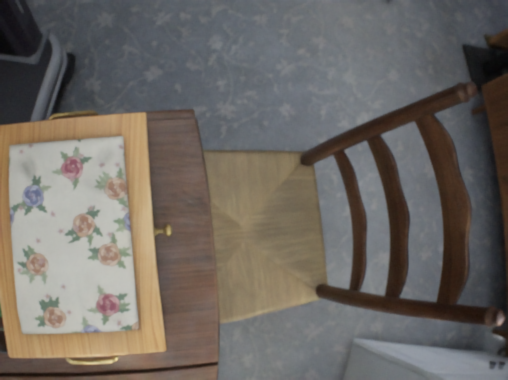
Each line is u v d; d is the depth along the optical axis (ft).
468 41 6.016
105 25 4.800
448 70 5.815
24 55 3.659
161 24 4.949
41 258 1.640
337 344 4.948
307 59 5.297
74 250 1.672
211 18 5.093
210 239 2.356
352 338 4.997
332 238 5.084
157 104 4.829
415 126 5.535
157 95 4.840
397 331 5.137
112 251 1.710
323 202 5.111
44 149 1.694
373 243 5.193
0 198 1.685
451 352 4.971
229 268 3.306
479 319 1.787
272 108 5.113
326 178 5.154
